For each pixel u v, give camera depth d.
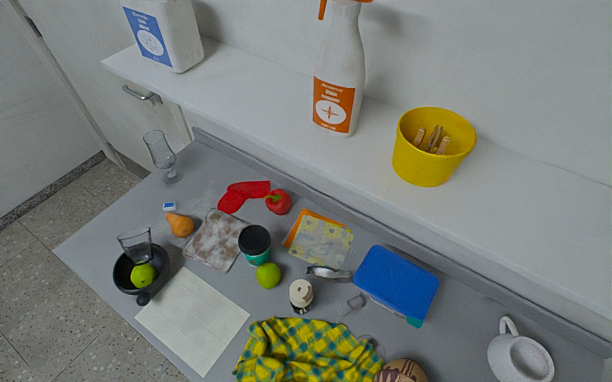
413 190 0.545
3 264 1.943
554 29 0.452
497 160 0.585
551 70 0.486
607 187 0.543
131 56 0.826
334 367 0.747
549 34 0.459
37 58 1.841
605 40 0.430
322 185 1.043
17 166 2.007
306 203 1.093
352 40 0.483
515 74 0.517
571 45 0.453
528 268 0.456
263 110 0.683
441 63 0.572
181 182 1.158
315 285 0.915
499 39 0.498
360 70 0.515
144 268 0.871
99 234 1.029
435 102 0.628
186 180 1.164
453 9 0.507
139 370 1.582
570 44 0.453
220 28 0.835
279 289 0.909
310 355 0.800
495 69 0.529
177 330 0.844
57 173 2.234
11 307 1.782
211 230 1.017
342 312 0.868
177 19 0.691
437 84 0.602
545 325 0.829
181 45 0.728
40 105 1.961
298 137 0.630
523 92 0.528
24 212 2.160
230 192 1.110
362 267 0.847
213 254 0.972
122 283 0.893
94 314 1.752
